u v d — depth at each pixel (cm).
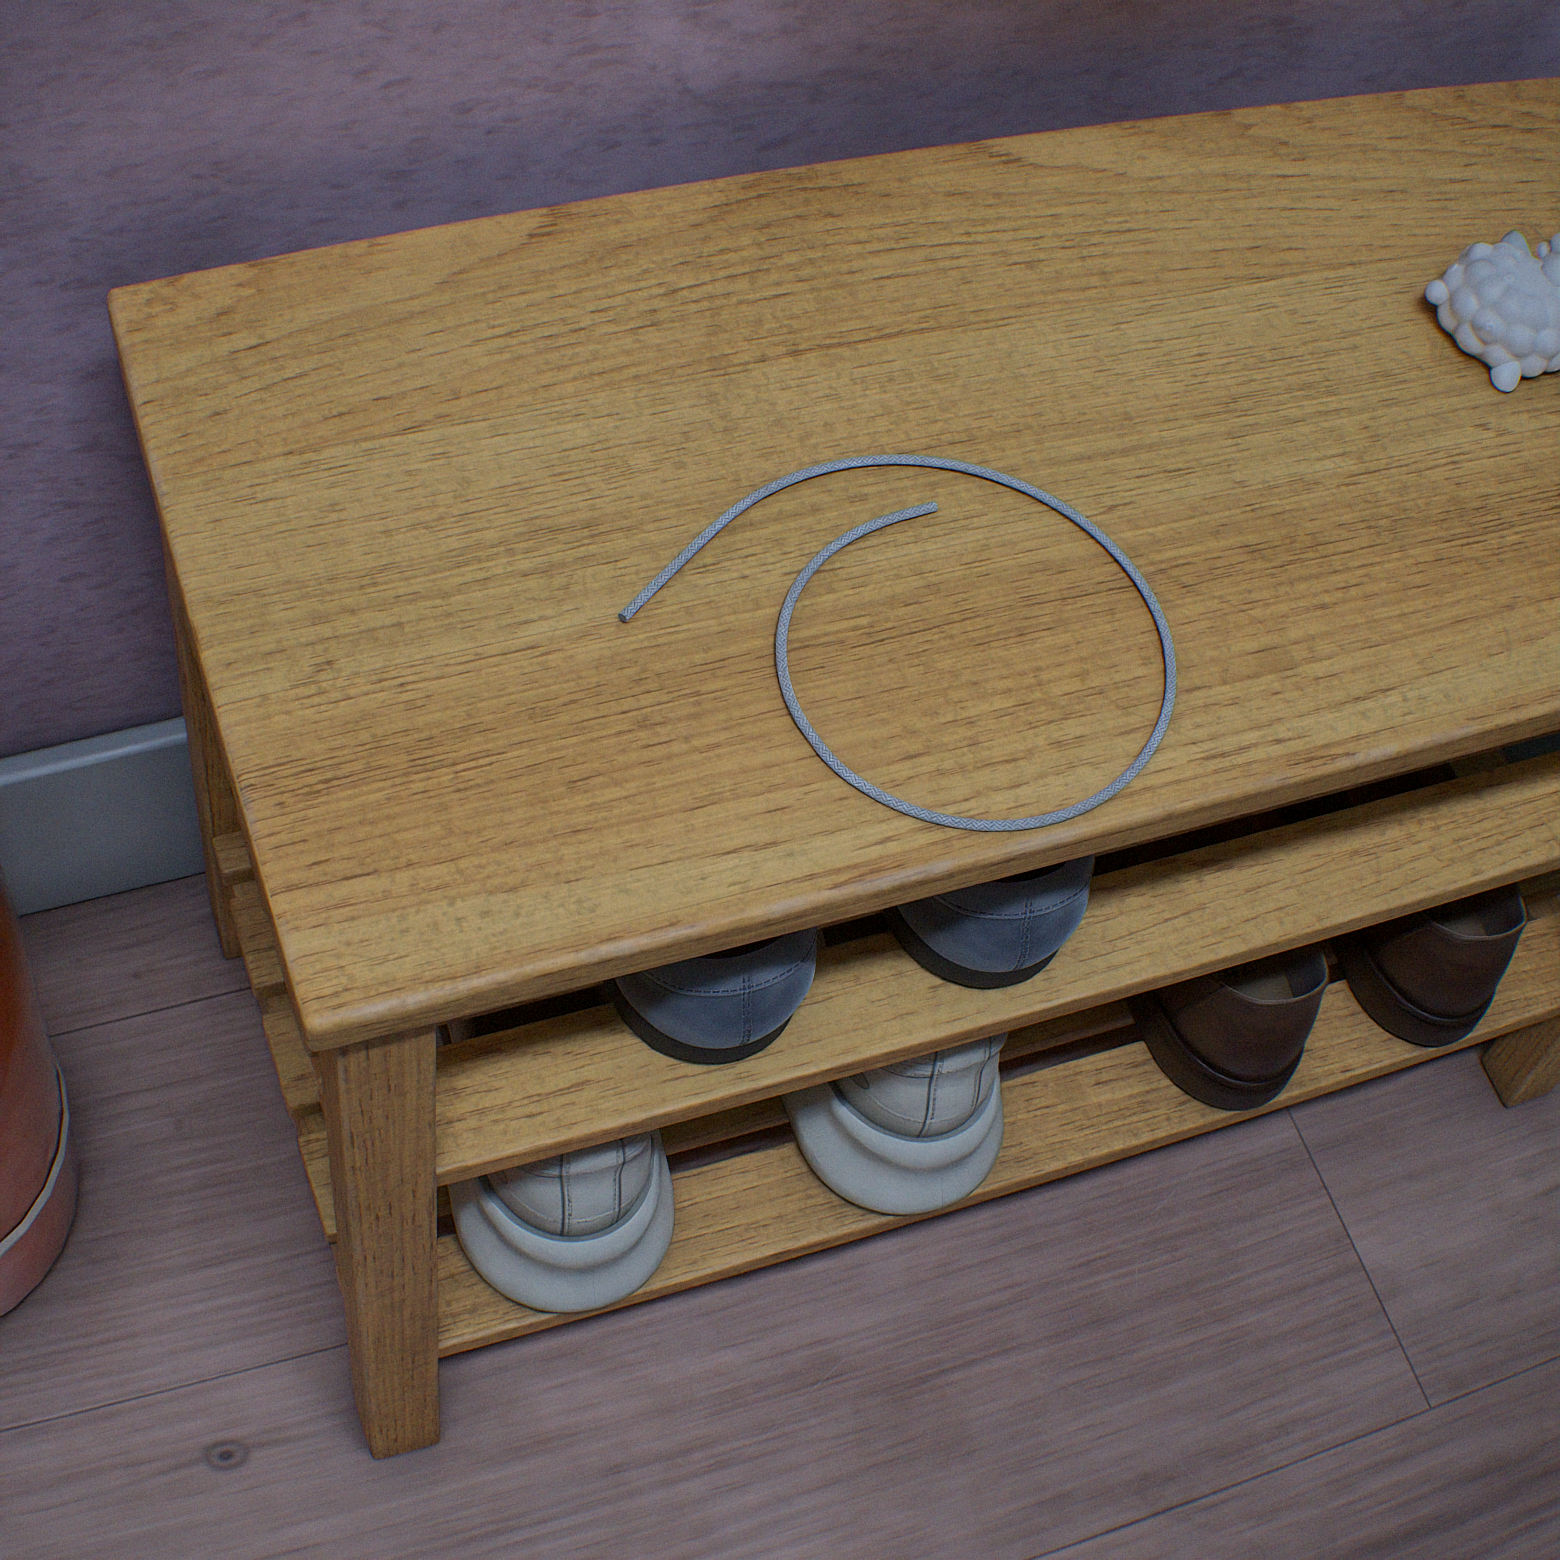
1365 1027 110.1
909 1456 108.1
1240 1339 113.0
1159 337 88.2
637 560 79.5
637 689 76.7
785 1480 106.8
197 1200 111.0
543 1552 103.7
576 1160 90.3
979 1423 109.4
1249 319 89.4
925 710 77.5
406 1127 78.0
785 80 91.7
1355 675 80.4
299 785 73.3
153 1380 105.9
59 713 108.2
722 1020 83.2
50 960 117.0
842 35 90.6
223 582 77.2
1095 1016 108.9
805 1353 110.4
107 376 92.0
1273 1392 111.6
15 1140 96.2
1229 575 82.2
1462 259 89.8
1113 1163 117.5
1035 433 84.7
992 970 87.5
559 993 88.2
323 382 82.4
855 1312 111.8
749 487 81.8
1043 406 85.5
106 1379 105.6
